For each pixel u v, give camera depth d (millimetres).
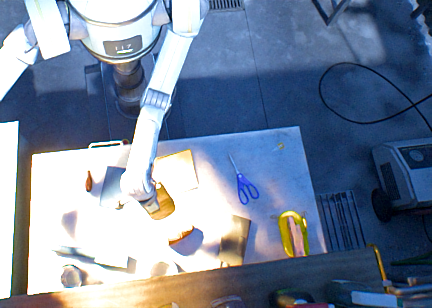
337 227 2510
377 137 2780
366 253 1271
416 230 2555
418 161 2351
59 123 2730
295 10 3151
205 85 2878
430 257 2495
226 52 2986
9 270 1588
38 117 2740
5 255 1608
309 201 1774
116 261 1621
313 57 2999
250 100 2848
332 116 2826
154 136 1535
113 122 2509
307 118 2813
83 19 1451
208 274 1230
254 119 2795
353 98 2885
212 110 2808
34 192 1743
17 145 1784
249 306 1201
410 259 2471
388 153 2460
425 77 2972
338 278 1240
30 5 1439
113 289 1204
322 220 2523
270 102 2848
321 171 2675
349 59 3004
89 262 1647
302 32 3077
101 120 2618
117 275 1632
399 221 2572
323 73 2952
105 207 1728
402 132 2801
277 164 1831
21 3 3078
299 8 3160
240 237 1677
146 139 1504
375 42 3069
